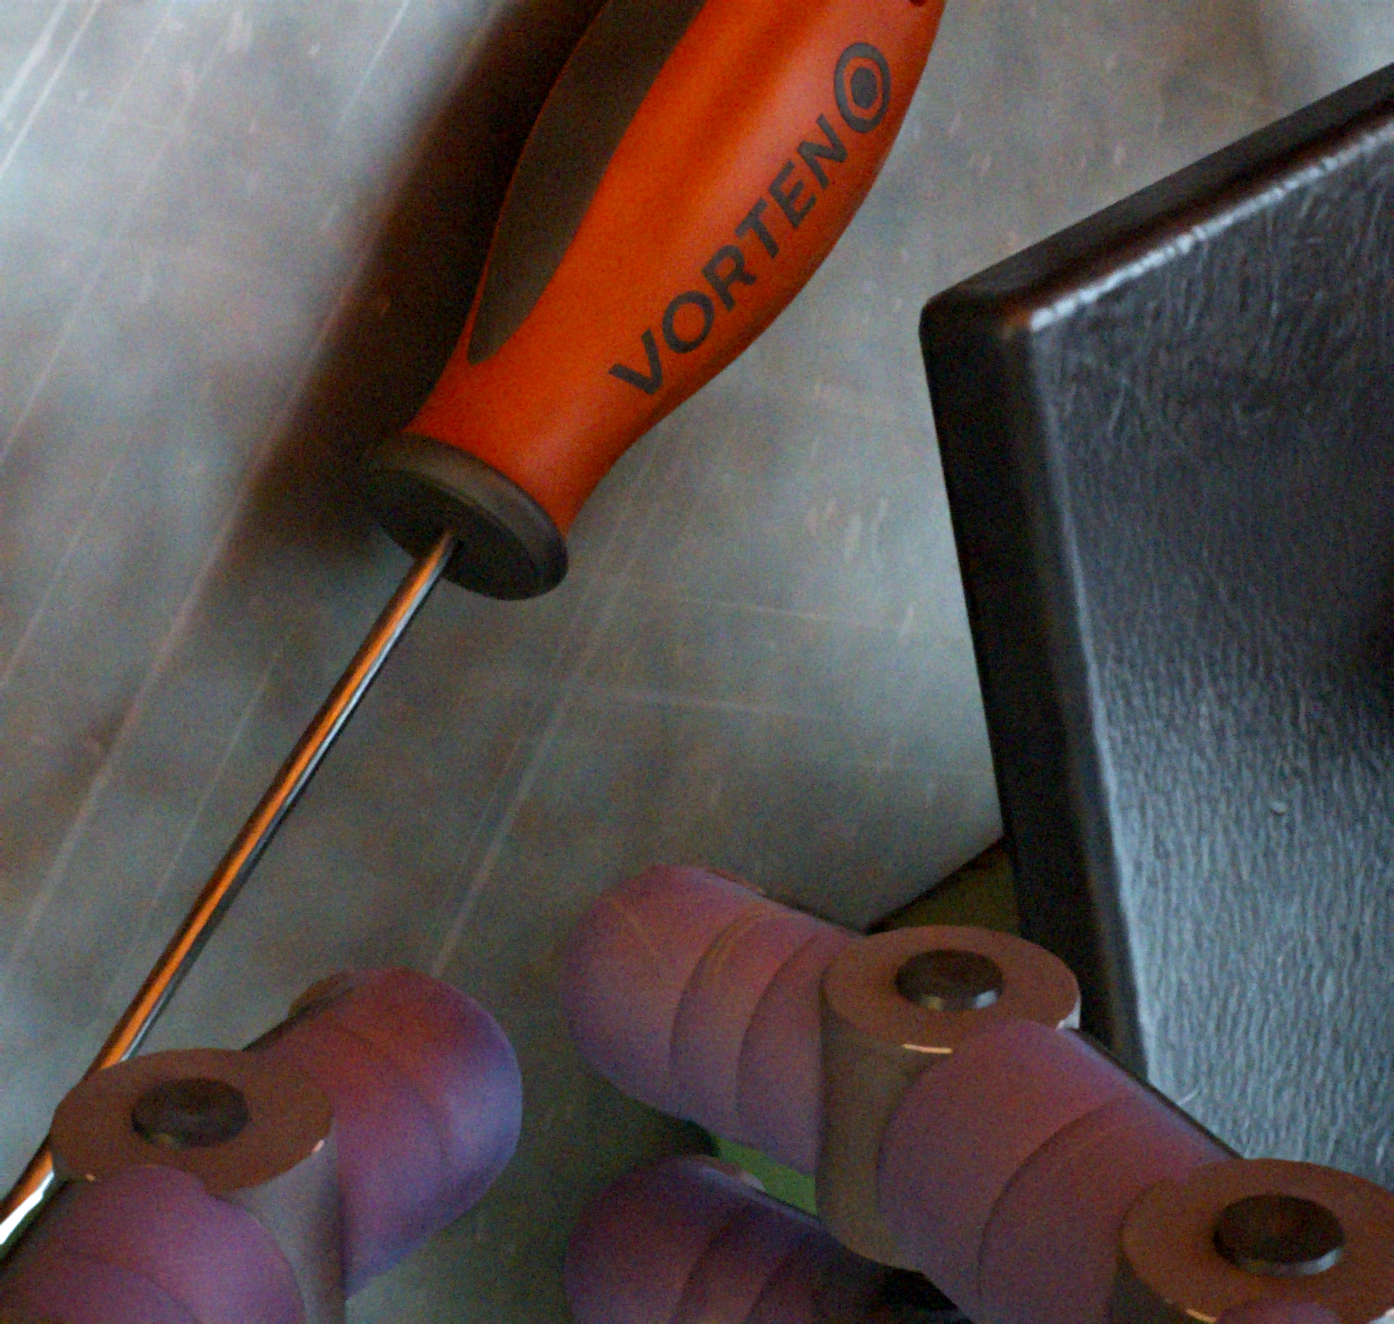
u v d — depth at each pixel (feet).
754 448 0.988
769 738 1.007
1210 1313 0.370
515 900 0.935
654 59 0.856
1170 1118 0.413
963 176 1.046
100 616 0.818
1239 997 0.626
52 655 0.808
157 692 0.834
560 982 0.476
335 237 0.860
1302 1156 0.650
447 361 0.894
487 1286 0.944
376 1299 0.912
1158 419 0.585
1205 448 0.597
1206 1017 0.618
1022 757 0.592
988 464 0.570
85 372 0.806
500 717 0.923
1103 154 1.099
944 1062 0.428
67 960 0.821
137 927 0.837
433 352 0.890
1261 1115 0.637
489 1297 0.945
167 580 0.832
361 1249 0.462
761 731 1.004
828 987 0.443
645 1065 0.462
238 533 0.847
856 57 0.874
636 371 0.845
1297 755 0.631
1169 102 1.123
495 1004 0.934
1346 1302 0.371
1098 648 0.579
